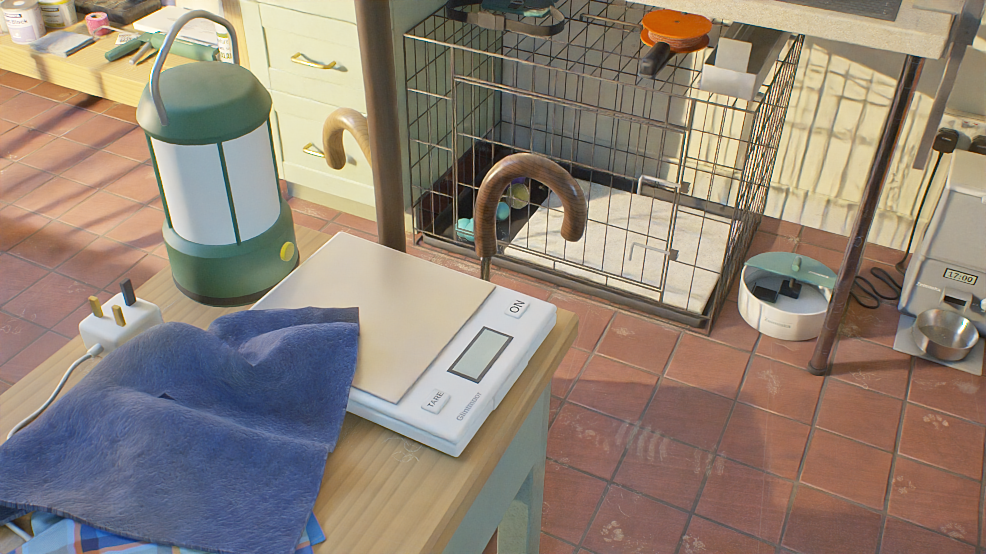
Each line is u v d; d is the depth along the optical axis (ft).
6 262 7.287
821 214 7.726
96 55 8.711
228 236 2.345
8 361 6.412
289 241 2.479
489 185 3.058
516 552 2.994
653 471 5.723
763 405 6.181
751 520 5.442
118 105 9.368
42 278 7.144
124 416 1.988
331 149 3.367
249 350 2.157
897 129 5.227
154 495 1.894
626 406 6.153
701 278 7.150
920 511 5.513
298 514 1.897
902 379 6.400
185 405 2.053
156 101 2.084
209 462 1.955
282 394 2.109
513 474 2.431
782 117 7.070
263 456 1.974
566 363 6.477
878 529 5.404
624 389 6.279
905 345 6.627
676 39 6.167
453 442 2.014
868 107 7.107
